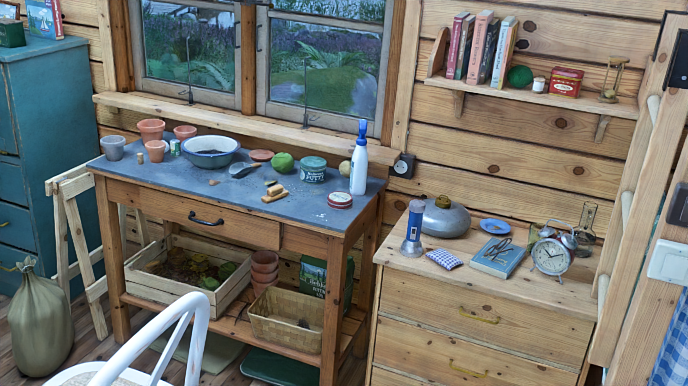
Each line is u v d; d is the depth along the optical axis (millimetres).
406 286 1825
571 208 1955
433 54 1795
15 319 2100
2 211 2421
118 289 2307
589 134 1846
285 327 2069
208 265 2483
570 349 1699
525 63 1836
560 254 1714
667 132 1151
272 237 1899
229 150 2204
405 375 1963
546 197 1973
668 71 1110
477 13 1832
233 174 2034
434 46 1807
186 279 2375
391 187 2174
